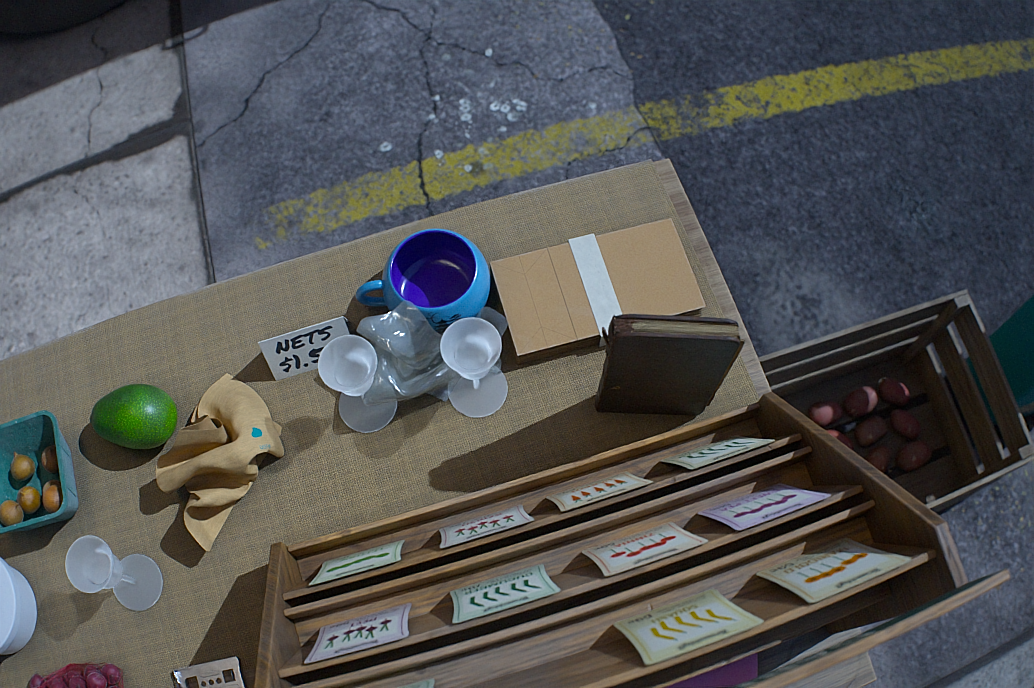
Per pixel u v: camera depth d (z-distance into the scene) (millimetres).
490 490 846
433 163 1914
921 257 1835
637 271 946
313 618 750
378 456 906
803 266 1825
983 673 1401
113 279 1828
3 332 1788
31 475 881
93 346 951
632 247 956
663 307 932
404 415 921
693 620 607
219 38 2062
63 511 819
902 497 624
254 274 979
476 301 912
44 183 1924
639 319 743
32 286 1827
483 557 739
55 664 823
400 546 819
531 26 2051
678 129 1944
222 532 878
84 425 918
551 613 752
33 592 850
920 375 1722
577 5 2076
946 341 1585
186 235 1862
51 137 1973
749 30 2053
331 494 893
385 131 1946
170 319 961
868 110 1973
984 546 1611
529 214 1001
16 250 1861
